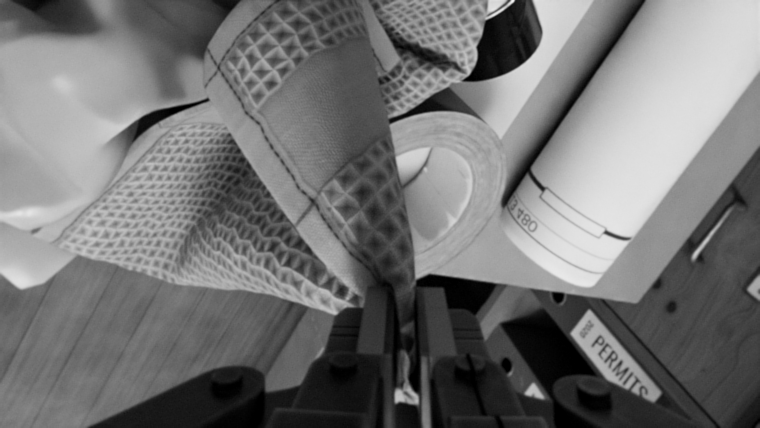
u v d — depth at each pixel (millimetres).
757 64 343
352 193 141
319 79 159
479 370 89
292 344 1397
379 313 117
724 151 516
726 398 718
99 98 166
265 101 161
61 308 1222
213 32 196
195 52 185
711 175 526
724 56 333
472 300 1517
